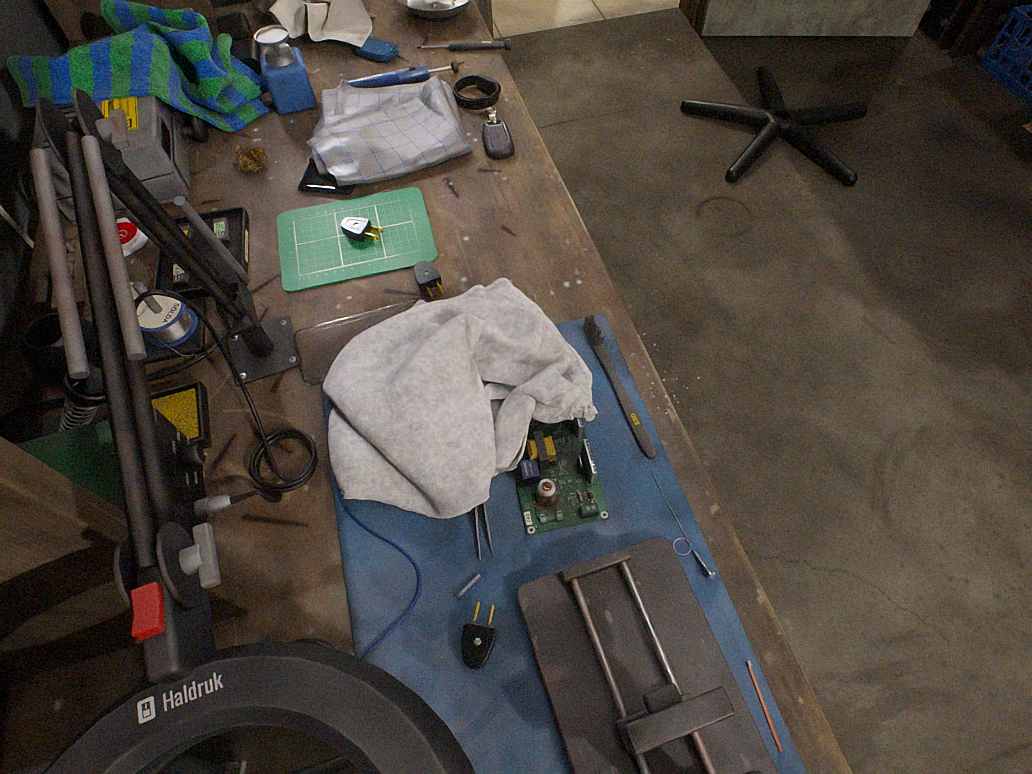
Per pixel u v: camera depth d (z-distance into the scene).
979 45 2.375
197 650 0.248
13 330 0.753
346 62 0.929
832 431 1.544
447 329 0.584
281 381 0.632
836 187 2.008
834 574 1.360
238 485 0.573
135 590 0.236
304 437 0.590
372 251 0.722
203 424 0.588
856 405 1.582
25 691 0.483
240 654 0.245
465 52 0.940
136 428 0.289
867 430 1.545
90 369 0.501
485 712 0.472
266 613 0.513
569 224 0.746
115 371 0.275
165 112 0.773
